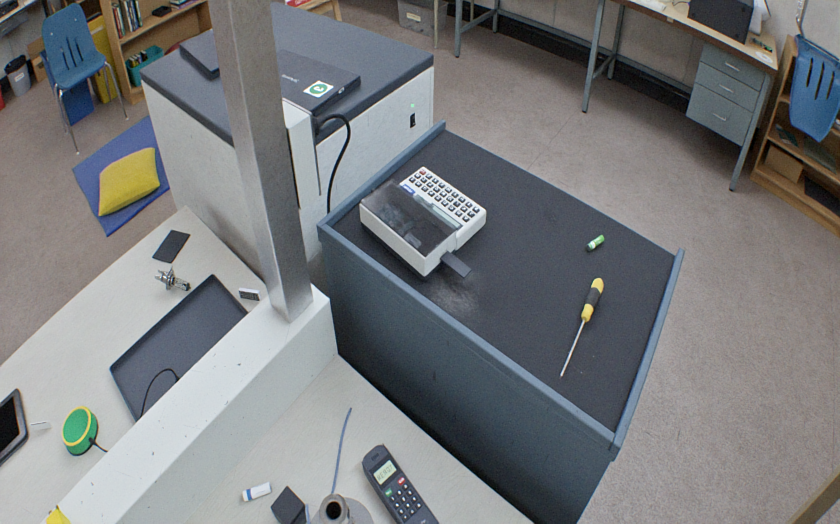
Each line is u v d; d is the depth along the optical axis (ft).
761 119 9.244
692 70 10.017
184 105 3.404
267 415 2.505
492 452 2.609
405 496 2.257
